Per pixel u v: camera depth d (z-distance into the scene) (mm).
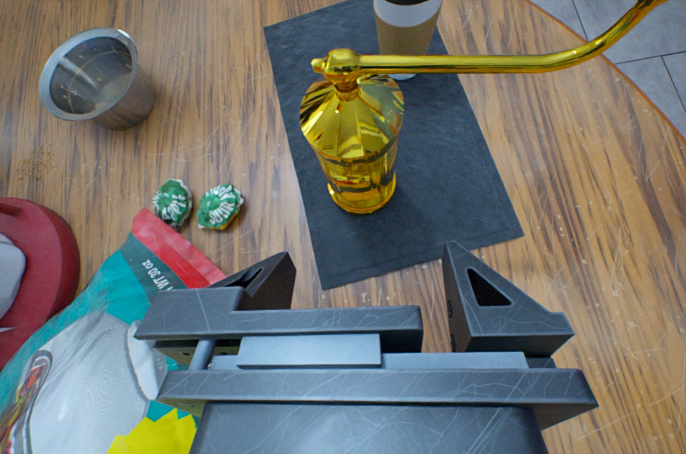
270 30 357
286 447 63
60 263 304
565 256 265
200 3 386
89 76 356
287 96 334
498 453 57
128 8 401
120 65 361
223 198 295
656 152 274
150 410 171
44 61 399
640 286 252
